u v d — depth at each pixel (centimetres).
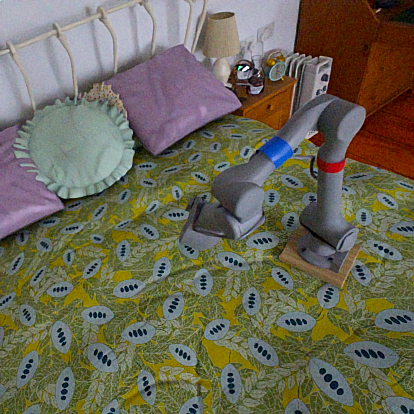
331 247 82.1
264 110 188.9
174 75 148.5
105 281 98.8
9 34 141.2
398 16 192.7
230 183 60.2
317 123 62.6
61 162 130.4
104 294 96.0
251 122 151.3
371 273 85.2
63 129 134.0
